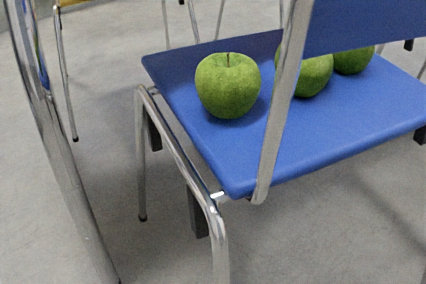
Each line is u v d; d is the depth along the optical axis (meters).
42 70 0.436
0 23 2.104
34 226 0.882
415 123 0.449
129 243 0.847
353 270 0.764
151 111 0.519
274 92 0.264
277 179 0.380
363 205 0.918
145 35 1.876
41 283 0.746
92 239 0.627
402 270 0.747
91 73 1.554
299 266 0.785
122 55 1.687
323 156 0.399
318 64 0.445
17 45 0.401
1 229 0.867
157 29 1.938
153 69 0.572
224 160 0.396
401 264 0.761
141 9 2.246
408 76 0.545
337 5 0.225
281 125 0.283
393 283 0.723
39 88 0.442
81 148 1.139
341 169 1.031
